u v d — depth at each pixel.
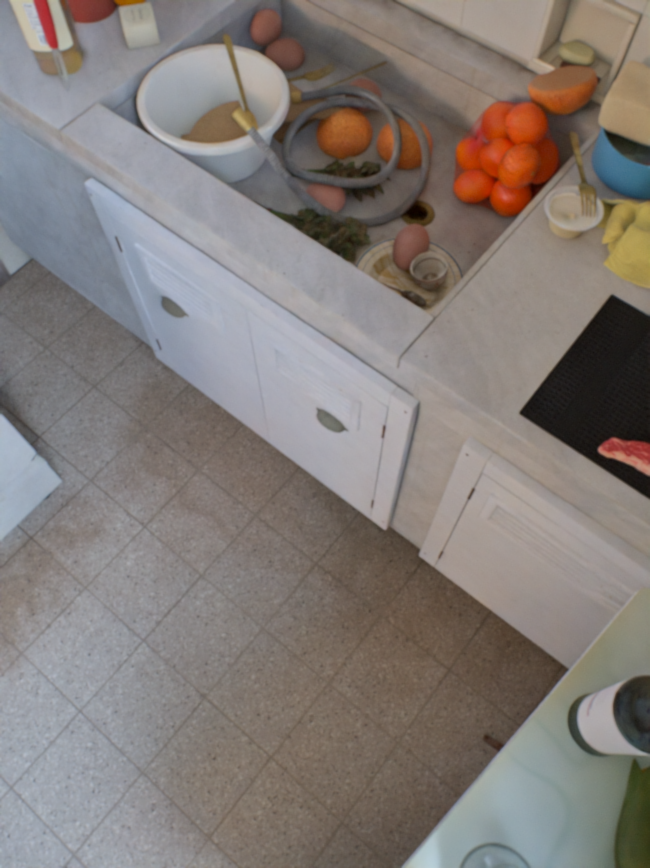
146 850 1.533
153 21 1.249
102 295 1.902
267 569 1.802
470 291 1.048
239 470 1.920
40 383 2.036
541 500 1.077
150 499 1.883
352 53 1.419
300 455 1.707
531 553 1.229
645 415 0.956
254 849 1.534
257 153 1.263
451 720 1.648
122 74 1.251
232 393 1.700
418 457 1.321
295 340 1.238
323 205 1.238
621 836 0.839
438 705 1.662
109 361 2.069
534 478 1.086
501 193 1.226
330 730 1.638
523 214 1.115
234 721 1.646
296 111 1.361
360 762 1.609
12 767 1.603
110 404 2.007
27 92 1.231
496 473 1.109
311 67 1.452
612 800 0.905
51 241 1.846
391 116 1.290
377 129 1.375
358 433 1.362
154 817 1.560
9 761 1.608
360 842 1.540
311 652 1.713
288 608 1.759
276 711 1.655
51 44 1.161
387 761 1.610
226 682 1.683
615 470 0.921
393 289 1.182
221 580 1.789
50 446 1.951
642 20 1.076
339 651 1.715
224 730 1.637
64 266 1.938
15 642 1.722
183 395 2.020
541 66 1.220
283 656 1.709
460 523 1.357
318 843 1.539
